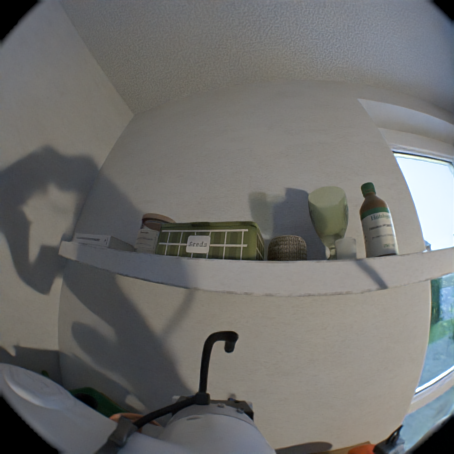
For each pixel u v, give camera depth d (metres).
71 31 0.252
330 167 0.452
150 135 0.753
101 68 0.589
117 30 0.400
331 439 0.137
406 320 0.238
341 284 0.163
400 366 0.188
